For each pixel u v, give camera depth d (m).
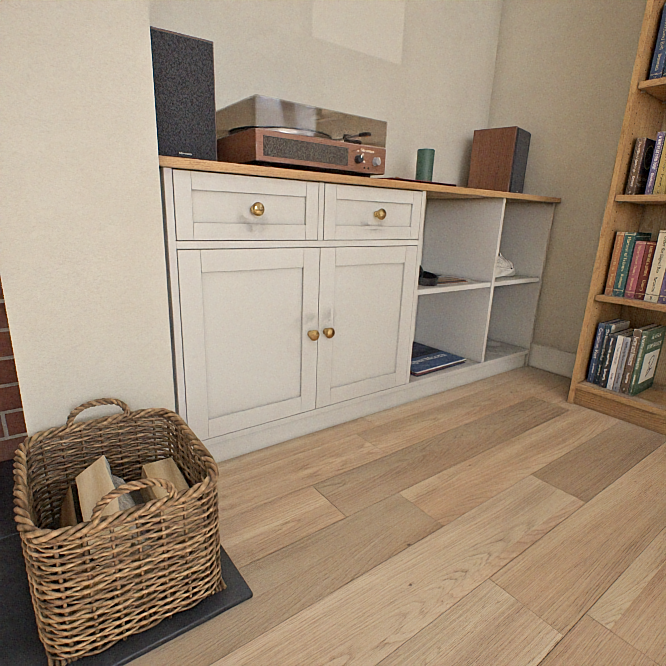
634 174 1.489
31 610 0.749
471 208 1.833
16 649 0.683
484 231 1.798
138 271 0.944
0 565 0.840
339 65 1.609
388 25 1.694
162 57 1.003
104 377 0.954
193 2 1.278
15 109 0.760
